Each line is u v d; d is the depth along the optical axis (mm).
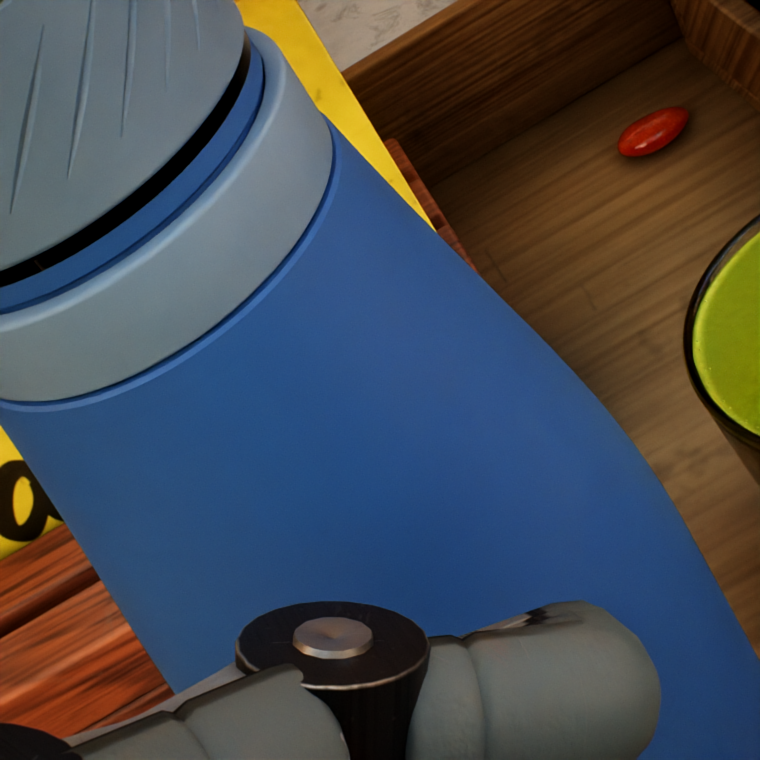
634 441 392
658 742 164
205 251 117
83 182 110
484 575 141
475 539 140
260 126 121
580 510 150
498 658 93
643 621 158
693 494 369
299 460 129
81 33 105
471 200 511
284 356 125
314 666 89
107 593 395
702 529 360
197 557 134
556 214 481
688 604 168
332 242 127
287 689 86
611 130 500
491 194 508
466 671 92
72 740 82
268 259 122
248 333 122
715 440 379
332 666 89
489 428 141
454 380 137
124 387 122
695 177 459
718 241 433
